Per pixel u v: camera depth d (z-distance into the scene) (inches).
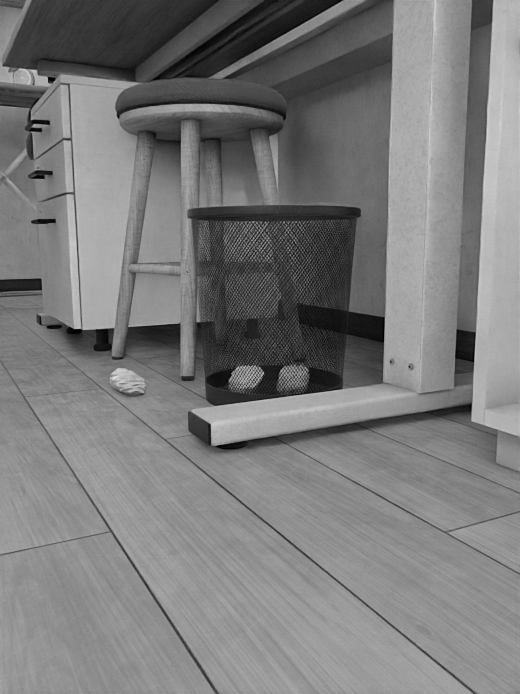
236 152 58.79
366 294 63.32
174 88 42.99
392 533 21.48
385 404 33.16
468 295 51.39
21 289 125.36
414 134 32.61
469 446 30.40
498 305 26.31
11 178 122.01
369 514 22.97
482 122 48.67
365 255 62.94
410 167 33.08
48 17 54.19
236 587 18.20
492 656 15.14
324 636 15.93
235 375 39.28
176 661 15.02
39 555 20.11
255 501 24.16
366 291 63.28
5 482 26.21
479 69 48.50
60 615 16.89
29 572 19.09
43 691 14.05
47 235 62.18
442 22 30.97
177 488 25.47
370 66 54.48
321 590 18.02
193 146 44.63
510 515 22.82
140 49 63.44
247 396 36.06
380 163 59.74
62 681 14.36
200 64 61.64
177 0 50.51
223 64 69.05
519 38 24.68
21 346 59.88
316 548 20.47
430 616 16.75
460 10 31.35
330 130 66.43
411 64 32.38
